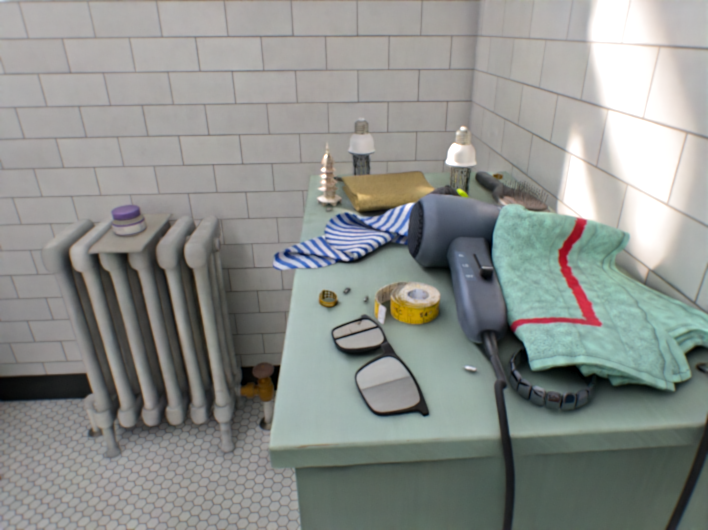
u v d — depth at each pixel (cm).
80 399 154.7
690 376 38.9
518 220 50.2
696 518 41.5
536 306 44.1
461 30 115.2
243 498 122.0
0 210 126.7
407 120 123.6
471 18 114.2
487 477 37.5
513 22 92.1
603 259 52.4
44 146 120.4
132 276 119.6
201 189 127.8
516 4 90.2
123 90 116.0
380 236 62.5
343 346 42.2
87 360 122.0
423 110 122.7
